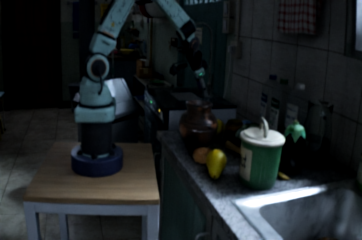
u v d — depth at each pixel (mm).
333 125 1116
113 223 2290
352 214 871
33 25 4879
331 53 1105
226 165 1081
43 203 857
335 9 1056
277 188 925
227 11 1885
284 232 873
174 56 3053
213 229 880
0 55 4788
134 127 2547
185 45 1060
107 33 937
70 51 5035
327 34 1117
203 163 1089
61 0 4810
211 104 1180
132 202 865
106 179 966
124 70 4137
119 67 4113
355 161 1000
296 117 1209
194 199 1023
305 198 868
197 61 1102
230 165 1082
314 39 1196
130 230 2217
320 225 909
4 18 4694
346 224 891
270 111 1360
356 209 855
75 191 890
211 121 1164
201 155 1090
